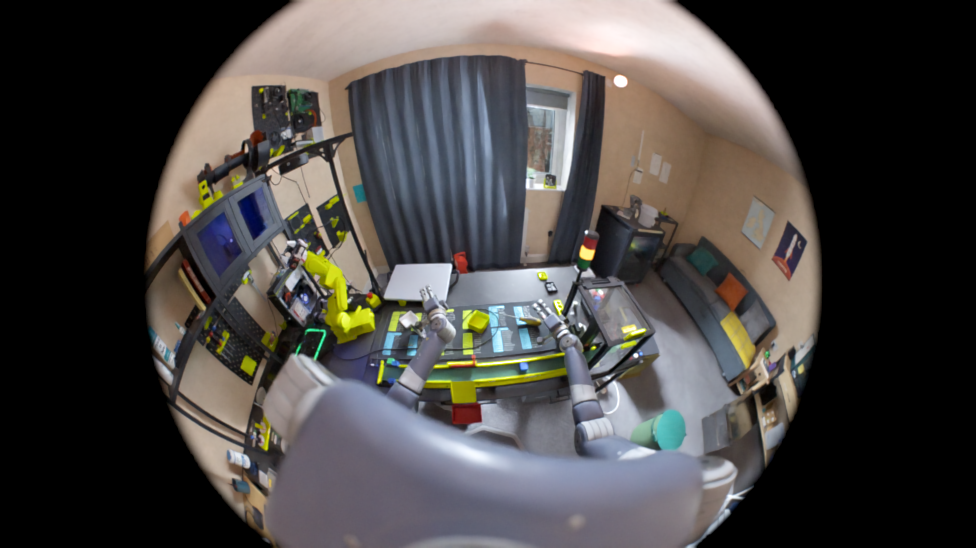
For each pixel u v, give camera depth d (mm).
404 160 1435
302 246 502
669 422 618
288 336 760
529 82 1073
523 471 60
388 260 2142
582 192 1731
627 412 1002
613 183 1741
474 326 817
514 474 58
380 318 908
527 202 1919
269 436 298
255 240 461
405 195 1646
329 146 468
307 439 53
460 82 979
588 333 626
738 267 1007
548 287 1032
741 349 627
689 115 820
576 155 1438
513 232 2029
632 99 1010
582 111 1134
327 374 149
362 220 1871
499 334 824
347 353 735
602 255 1992
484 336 819
